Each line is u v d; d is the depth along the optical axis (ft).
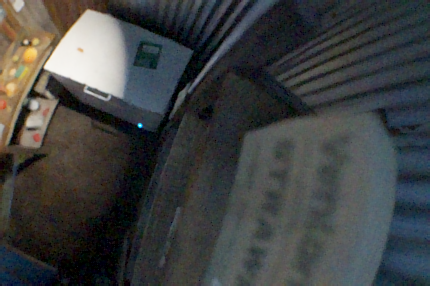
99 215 4.810
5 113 1.861
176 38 3.616
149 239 1.605
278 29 0.517
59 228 4.090
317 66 1.904
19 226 3.285
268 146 0.676
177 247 0.718
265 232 0.529
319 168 0.419
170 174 1.749
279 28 0.511
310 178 0.436
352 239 0.266
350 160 0.339
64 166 4.398
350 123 0.361
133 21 3.219
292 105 1.205
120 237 5.041
